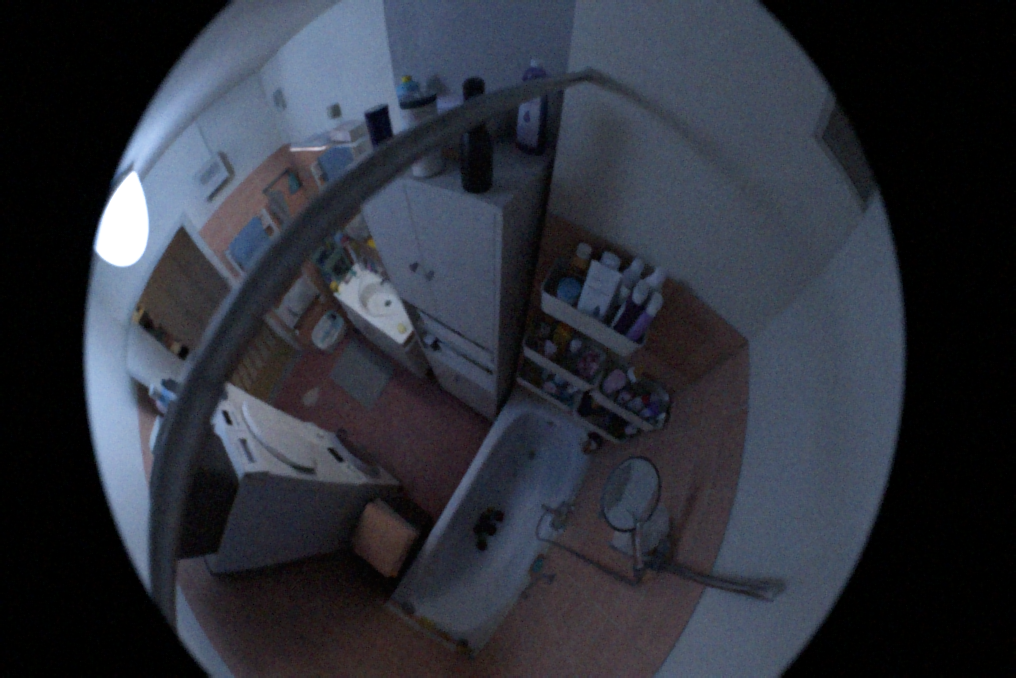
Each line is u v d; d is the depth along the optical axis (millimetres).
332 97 766
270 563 635
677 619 268
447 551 1647
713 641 147
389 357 2514
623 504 419
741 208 318
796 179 168
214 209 933
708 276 492
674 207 437
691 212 416
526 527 1722
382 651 711
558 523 1441
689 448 627
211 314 2023
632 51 231
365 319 1789
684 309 607
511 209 527
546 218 678
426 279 840
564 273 784
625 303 590
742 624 120
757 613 107
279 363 2458
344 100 771
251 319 81
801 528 125
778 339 370
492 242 586
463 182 492
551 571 1080
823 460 136
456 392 2147
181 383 53
